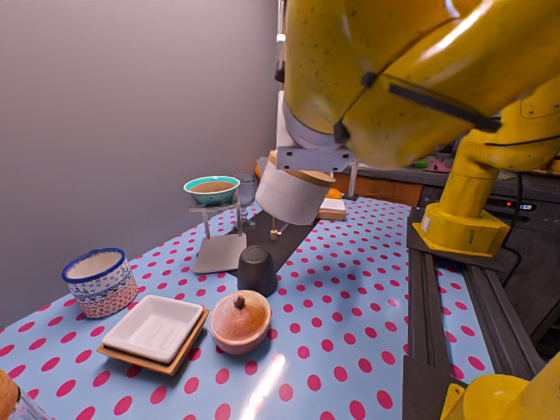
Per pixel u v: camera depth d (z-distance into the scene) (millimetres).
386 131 100
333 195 787
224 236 598
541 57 67
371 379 290
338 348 328
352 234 634
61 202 384
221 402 266
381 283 453
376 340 340
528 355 283
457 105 82
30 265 366
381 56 91
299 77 128
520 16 65
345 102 107
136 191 493
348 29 91
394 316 380
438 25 86
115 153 440
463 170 443
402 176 979
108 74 403
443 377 253
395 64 89
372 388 281
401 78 88
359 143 115
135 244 518
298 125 167
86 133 393
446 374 256
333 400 269
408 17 86
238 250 538
